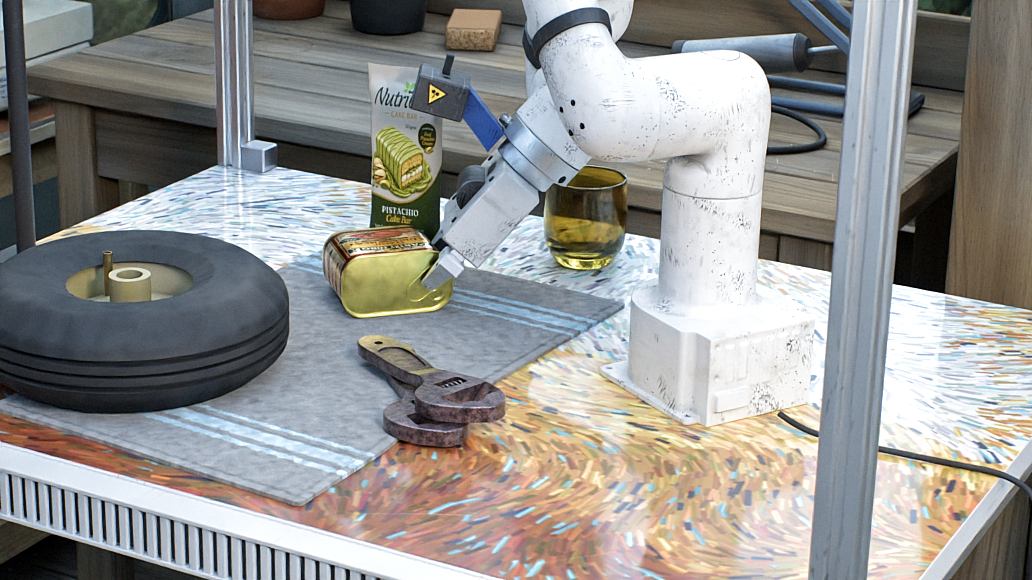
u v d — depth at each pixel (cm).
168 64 270.1
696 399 175.0
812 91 265.8
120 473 164.2
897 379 185.1
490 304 198.5
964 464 168.0
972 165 213.5
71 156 267.9
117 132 264.6
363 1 285.1
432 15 298.0
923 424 176.4
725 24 278.7
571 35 168.0
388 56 276.4
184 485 162.5
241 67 233.0
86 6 307.2
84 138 266.0
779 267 210.9
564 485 164.1
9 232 355.3
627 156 169.4
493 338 190.7
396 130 203.6
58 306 172.0
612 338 192.4
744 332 173.7
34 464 166.0
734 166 173.0
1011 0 206.8
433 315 195.6
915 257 269.5
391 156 204.7
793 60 258.0
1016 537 223.0
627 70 167.8
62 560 331.2
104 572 286.3
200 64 270.5
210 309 173.2
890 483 165.8
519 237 217.4
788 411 178.2
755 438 173.0
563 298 200.4
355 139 244.8
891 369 187.2
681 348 174.0
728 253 175.4
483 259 192.3
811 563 138.0
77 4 307.3
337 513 158.7
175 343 170.2
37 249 184.4
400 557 153.2
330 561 152.7
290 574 154.9
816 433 173.0
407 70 202.7
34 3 307.3
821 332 195.0
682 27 281.7
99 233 188.6
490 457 168.4
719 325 175.0
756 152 173.5
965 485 165.8
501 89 262.8
